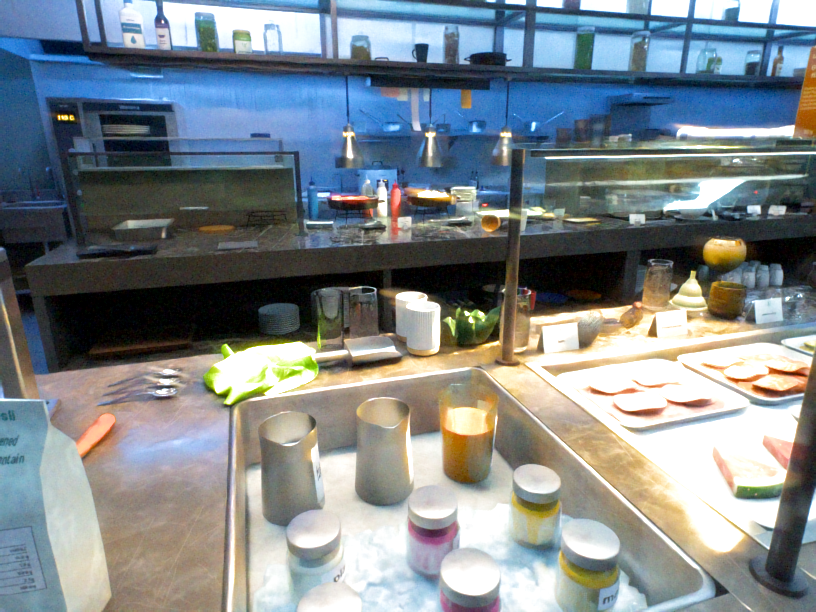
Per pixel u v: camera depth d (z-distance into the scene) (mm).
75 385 1004
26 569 443
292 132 5234
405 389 1028
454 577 533
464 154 5859
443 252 2566
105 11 3544
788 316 1381
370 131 5459
